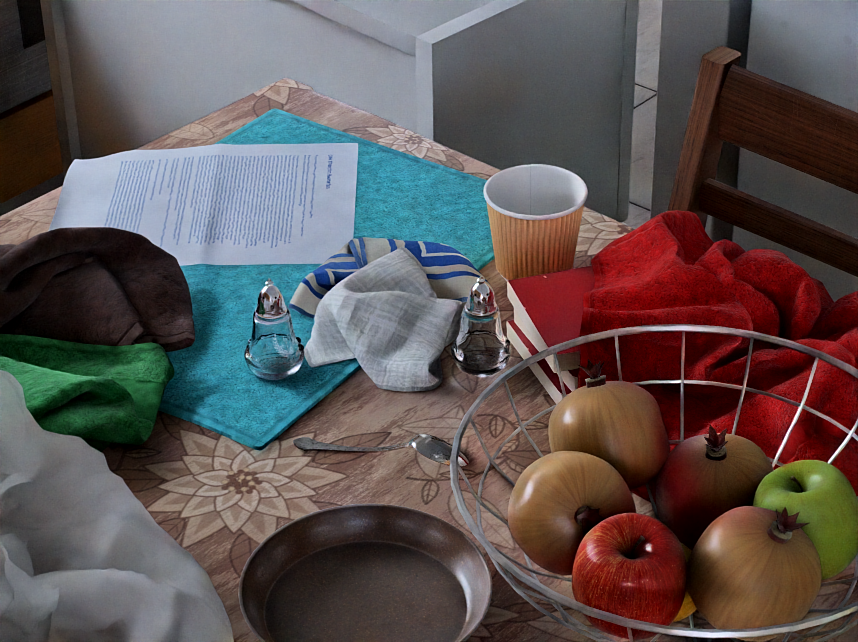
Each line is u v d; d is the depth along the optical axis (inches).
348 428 63.24
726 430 55.54
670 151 103.20
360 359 65.59
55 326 66.11
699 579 51.95
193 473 61.51
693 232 67.95
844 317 65.02
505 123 91.95
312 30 93.00
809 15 91.95
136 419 62.19
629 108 98.38
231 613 56.35
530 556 53.94
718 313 62.78
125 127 108.69
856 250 72.45
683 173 74.46
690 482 55.36
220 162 76.57
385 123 79.41
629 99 98.08
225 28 98.02
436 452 61.26
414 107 89.88
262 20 95.52
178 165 76.58
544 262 68.78
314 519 58.04
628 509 53.58
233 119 79.88
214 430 63.16
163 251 69.51
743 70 72.76
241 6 96.29
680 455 56.14
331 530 58.23
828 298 69.55
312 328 67.24
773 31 93.71
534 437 62.71
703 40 98.54
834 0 90.67
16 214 74.19
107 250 69.46
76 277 67.68
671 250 65.17
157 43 102.97
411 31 87.11
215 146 77.66
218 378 65.27
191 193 74.86
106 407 62.40
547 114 93.94
